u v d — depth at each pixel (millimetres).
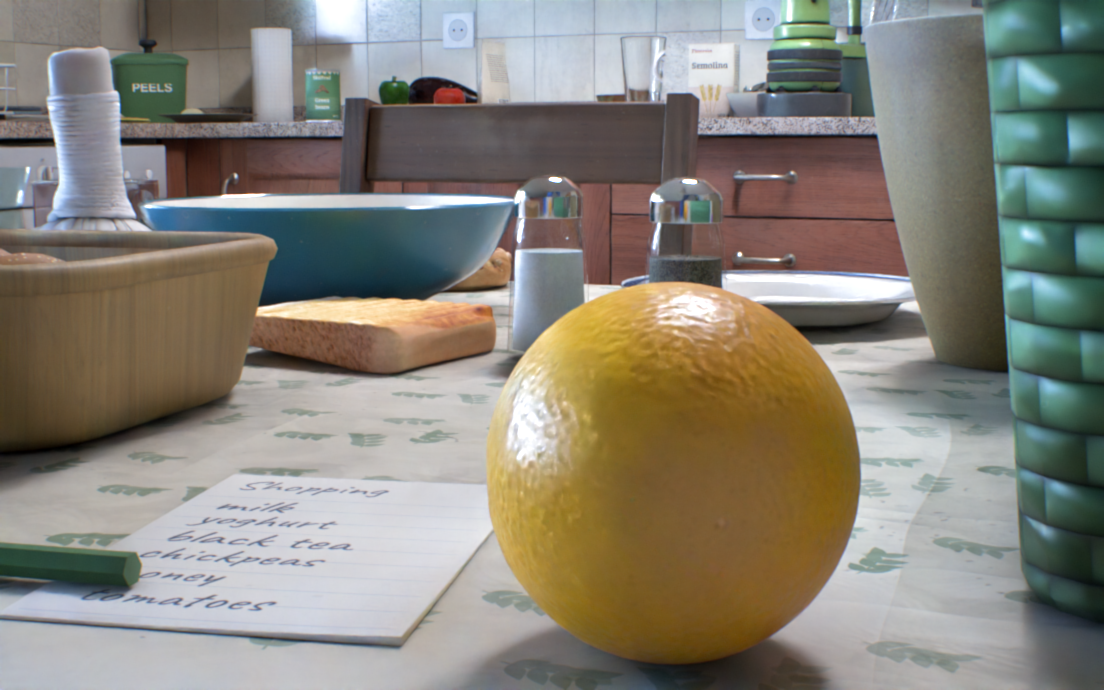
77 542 376
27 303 460
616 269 2709
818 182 2531
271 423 539
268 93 3435
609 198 2696
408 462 473
